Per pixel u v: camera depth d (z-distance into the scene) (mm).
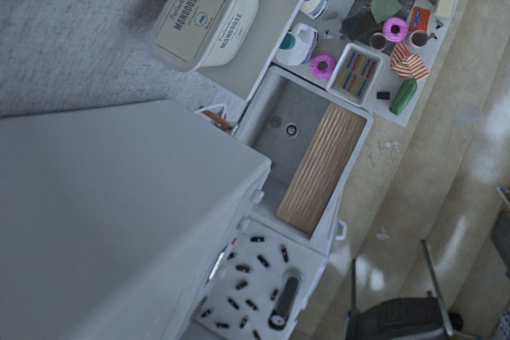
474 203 1717
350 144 1061
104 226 211
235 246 940
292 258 935
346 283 1582
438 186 1748
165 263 222
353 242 1655
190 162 400
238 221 447
